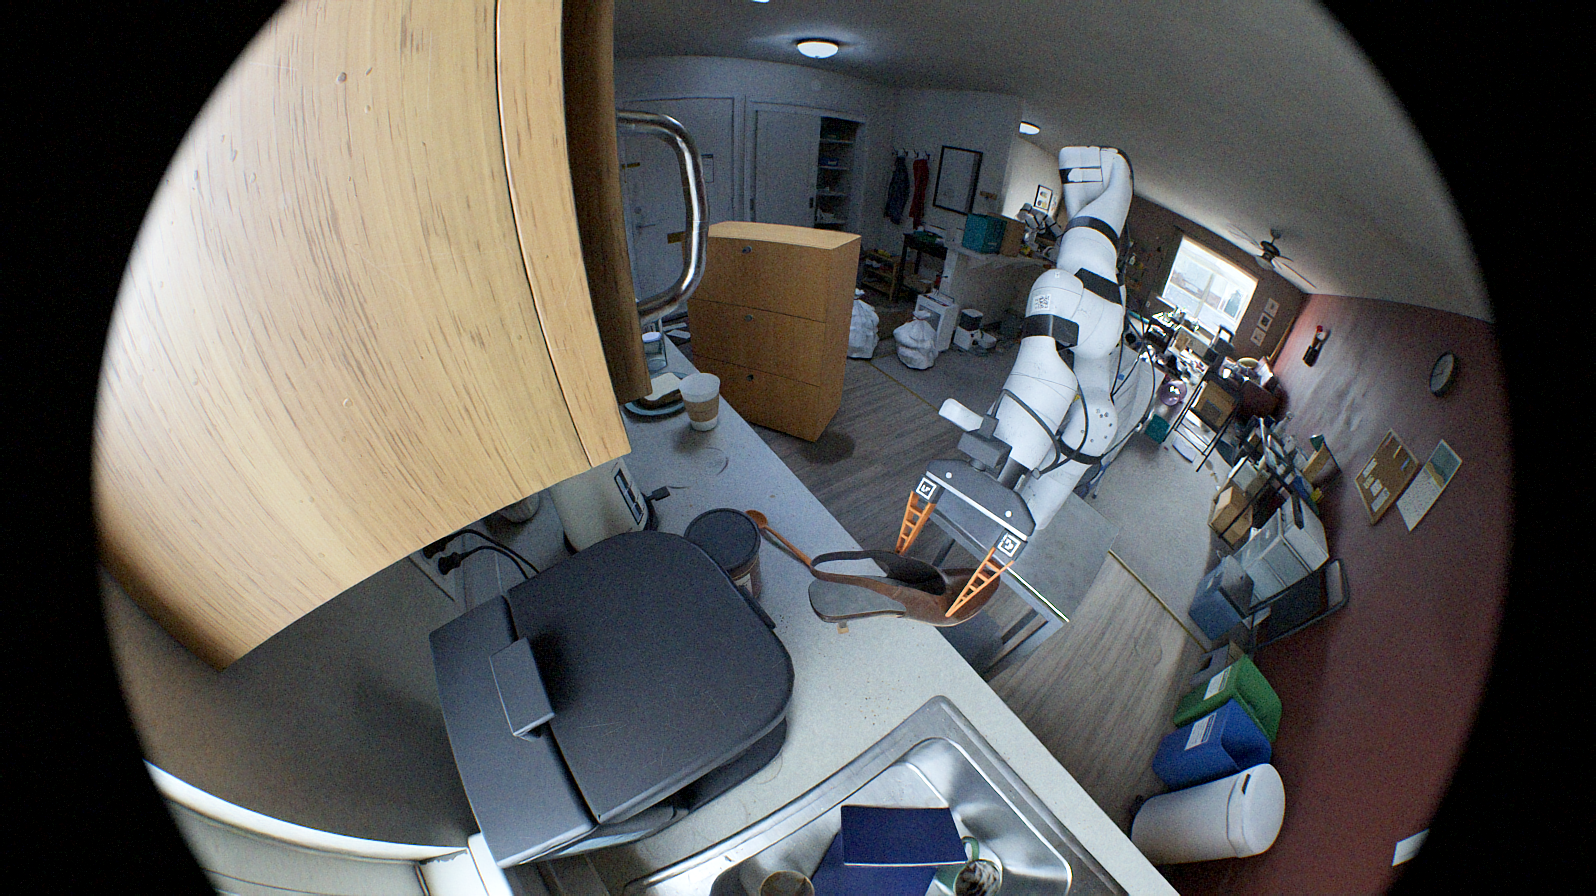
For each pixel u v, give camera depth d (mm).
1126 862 285
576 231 92
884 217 3859
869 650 560
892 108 2879
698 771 189
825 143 3558
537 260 90
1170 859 586
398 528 104
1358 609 493
